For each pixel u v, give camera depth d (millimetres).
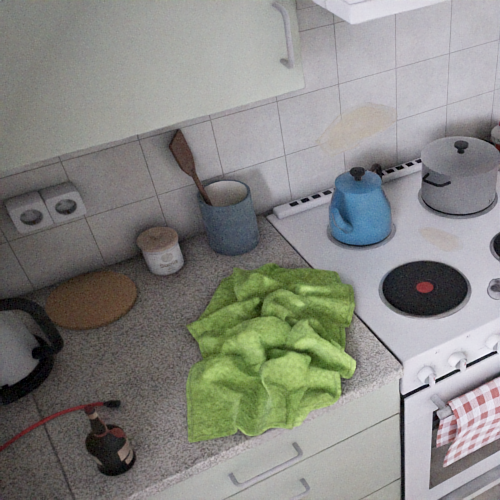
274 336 1373
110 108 1038
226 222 1548
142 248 1519
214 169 1587
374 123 1750
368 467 1600
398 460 1659
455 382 1549
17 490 1182
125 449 1180
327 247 1658
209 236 1602
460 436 1529
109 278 1553
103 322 1454
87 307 1486
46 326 1271
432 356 1439
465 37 1733
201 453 1234
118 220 1539
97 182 1456
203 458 1226
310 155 1708
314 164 1732
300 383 1325
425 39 1672
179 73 1061
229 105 1139
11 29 904
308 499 1545
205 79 1089
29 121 988
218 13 1035
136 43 999
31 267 1498
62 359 1394
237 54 1091
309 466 1458
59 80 975
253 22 1072
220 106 1132
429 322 1477
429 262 1606
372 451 1563
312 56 1538
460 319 1483
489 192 1725
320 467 1485
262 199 1715
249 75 1124
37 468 1213
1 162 1004
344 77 1617
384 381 1367
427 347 1425
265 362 1327
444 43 1710
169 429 1271
